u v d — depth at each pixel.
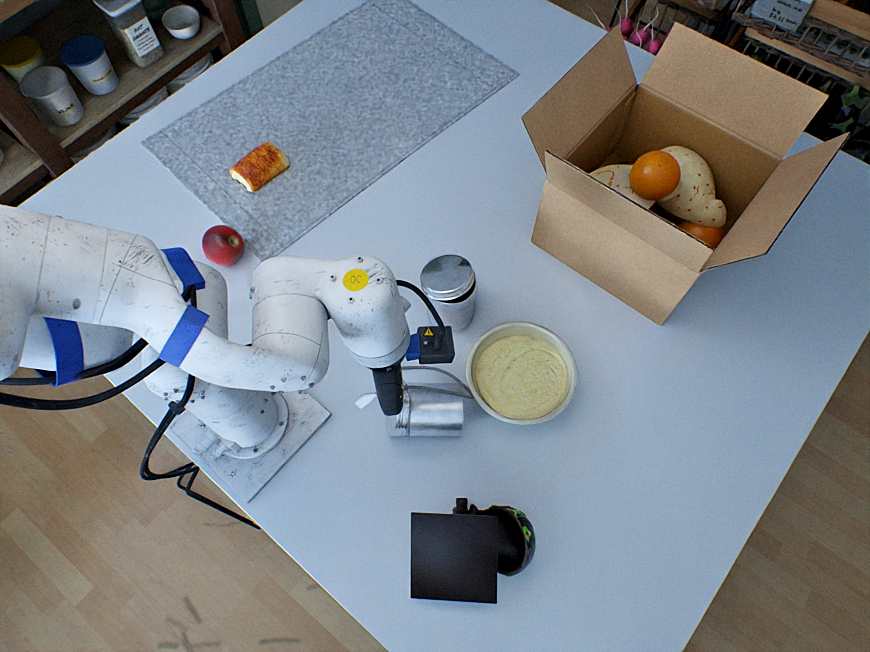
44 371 0.634
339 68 1.304
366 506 0.908
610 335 1.027
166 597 1.661
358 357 0.666
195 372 0.536
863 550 1.699
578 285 1.070
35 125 1.676
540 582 0.860
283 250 1.105
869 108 1.883
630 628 0.833
